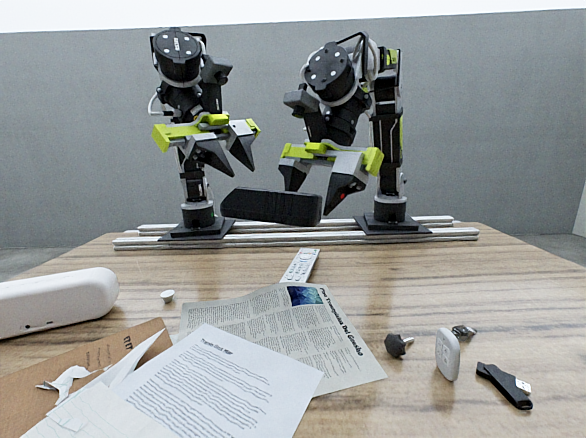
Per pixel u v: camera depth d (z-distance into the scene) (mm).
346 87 349
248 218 338
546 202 2949
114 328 427
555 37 2533
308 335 399
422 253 677
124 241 750
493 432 261
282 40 2552
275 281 564
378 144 691
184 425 270
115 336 403
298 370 335
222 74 369
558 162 2835
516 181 2890
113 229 3066
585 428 262
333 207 371
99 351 374
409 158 2835
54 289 413
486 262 615
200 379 324
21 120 2759
